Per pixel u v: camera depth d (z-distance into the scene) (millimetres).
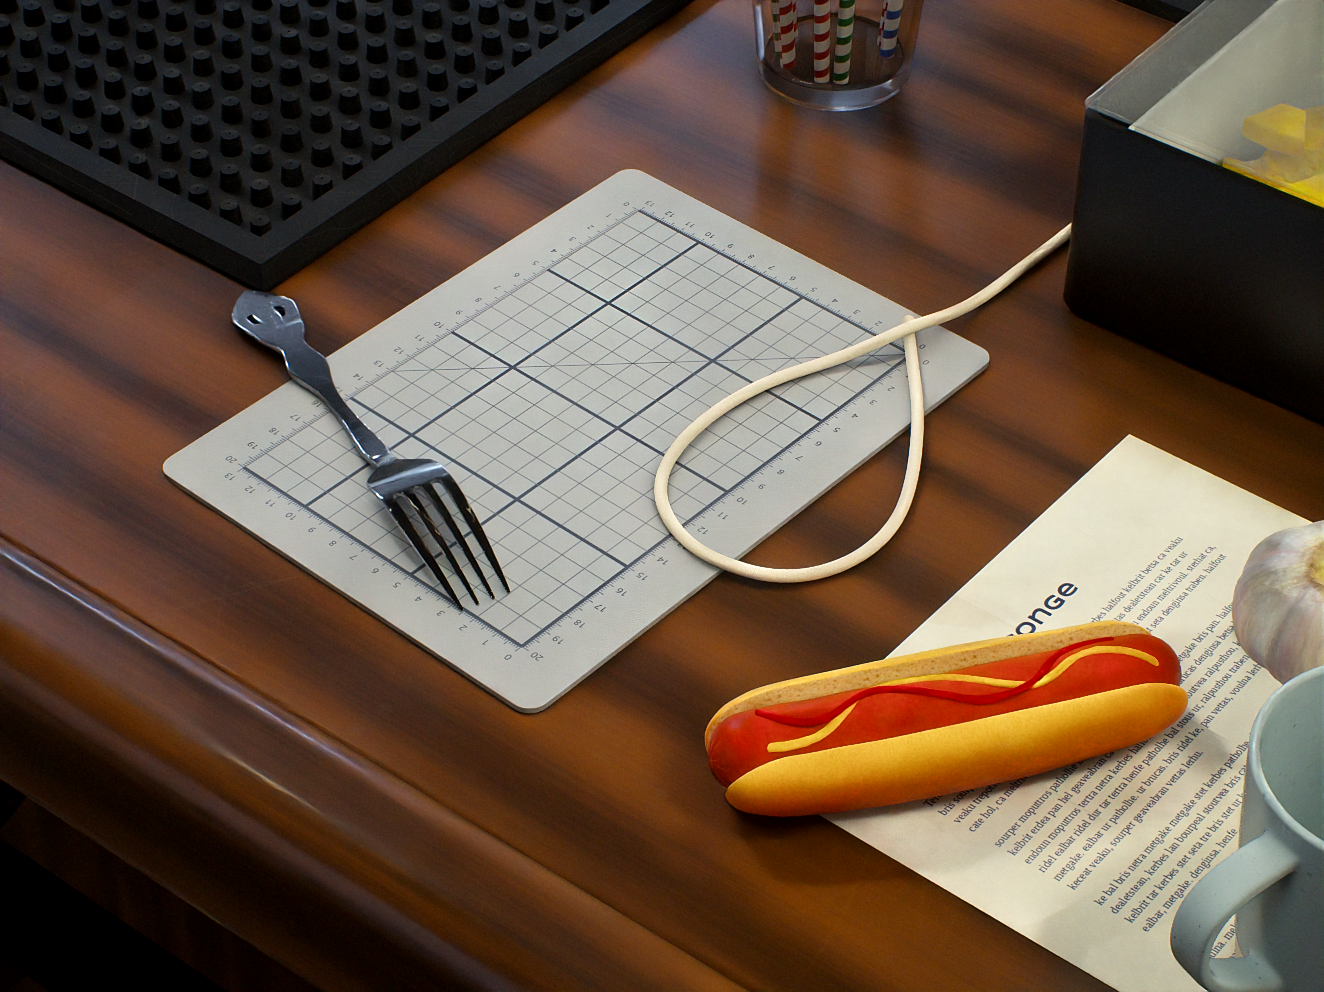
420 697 919
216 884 897
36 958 2174
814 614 948
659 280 1077
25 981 2198
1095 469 1002
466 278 1078
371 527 975
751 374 1037
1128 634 904
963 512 985
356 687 922
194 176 1127
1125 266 1037
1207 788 891
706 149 1145
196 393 1031
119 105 1163
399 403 1024
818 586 958
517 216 1111
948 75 1185
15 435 1013
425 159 1124
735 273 1081
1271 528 980
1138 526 980
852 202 1119
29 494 990
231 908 899
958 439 1014
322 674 926
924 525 980
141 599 952
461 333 1053
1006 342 1055
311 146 1142
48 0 1221
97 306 1068
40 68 1183
